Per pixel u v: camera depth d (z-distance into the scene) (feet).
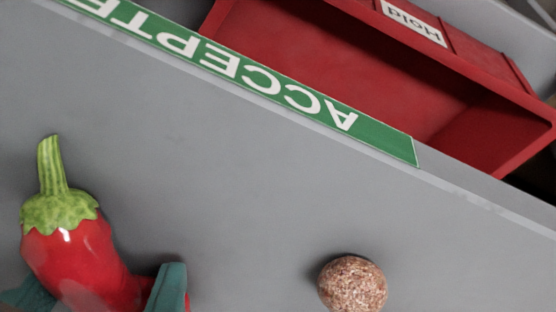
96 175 0.759
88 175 0.760
